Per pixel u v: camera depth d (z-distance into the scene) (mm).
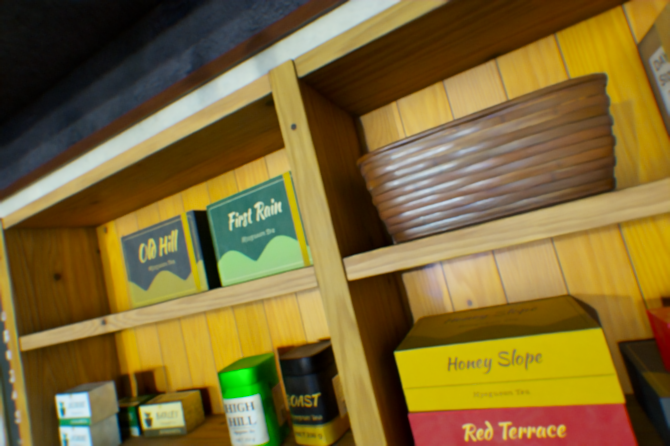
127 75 990
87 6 887
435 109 625
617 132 516
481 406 419
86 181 703
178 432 771
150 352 943
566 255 543
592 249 529
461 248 403
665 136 493
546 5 468
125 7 917
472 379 423
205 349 860
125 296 986
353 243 517
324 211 473
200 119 572
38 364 835
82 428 768
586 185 380
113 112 1017
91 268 997
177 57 907
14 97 1156
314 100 530
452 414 430
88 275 985
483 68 592
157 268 745
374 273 448
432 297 629
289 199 597
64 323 904
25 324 833
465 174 418
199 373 869
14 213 821
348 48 461
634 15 507
